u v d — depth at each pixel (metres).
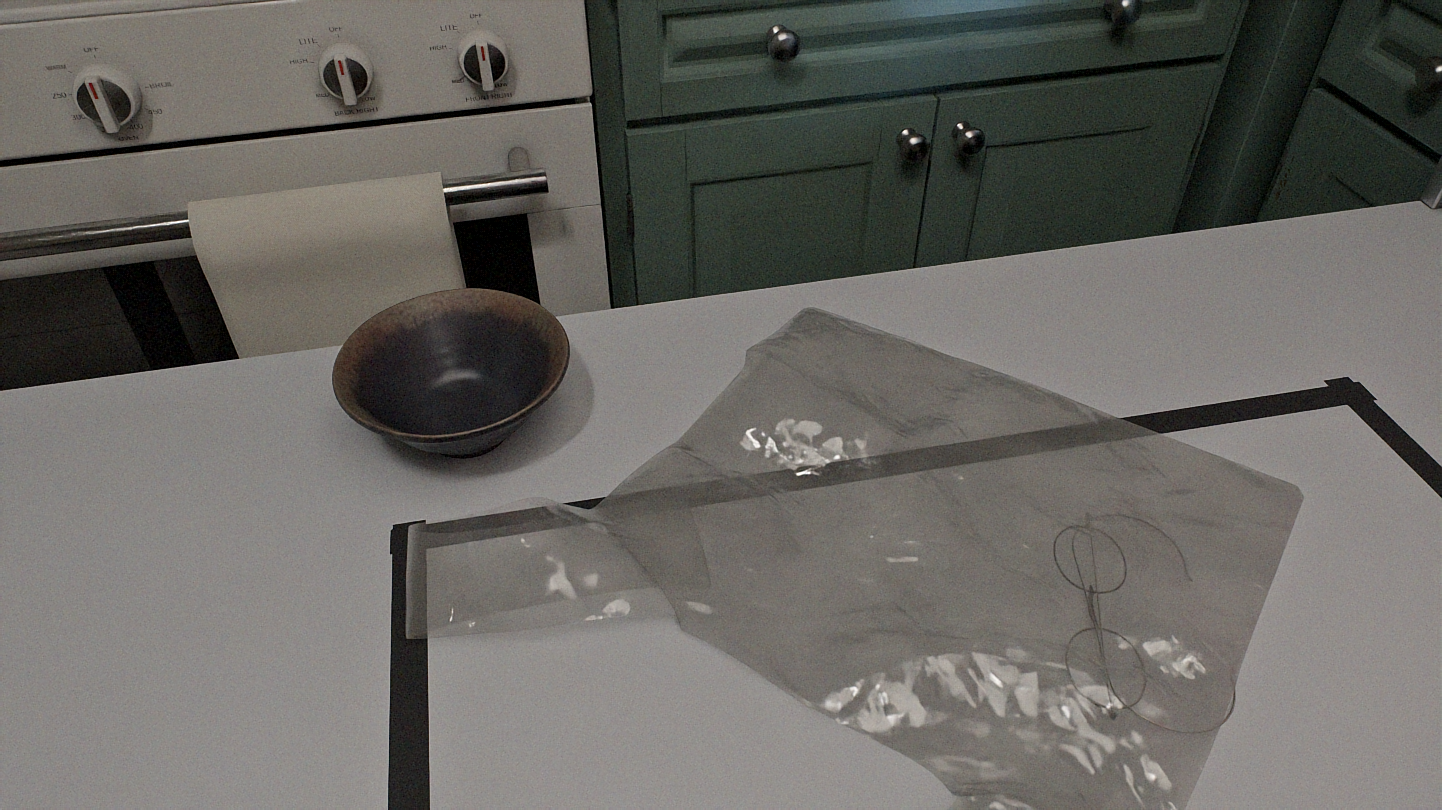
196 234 0.830
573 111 0.912
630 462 0.569
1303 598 0.499
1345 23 1.021
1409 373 0.622
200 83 0.829
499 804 0.424
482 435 0.513
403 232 0.865
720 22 0.960
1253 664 0.472
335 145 0.882
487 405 0.587
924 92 1.073
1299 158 1.108
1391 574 0.510
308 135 0.872
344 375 0.546
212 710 0.456
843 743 0.443
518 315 0.590
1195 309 0.670
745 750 0.441
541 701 0.459
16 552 0.523
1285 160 1.128
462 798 0.426
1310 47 1.076
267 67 0.833
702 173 1.053
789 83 1.010
